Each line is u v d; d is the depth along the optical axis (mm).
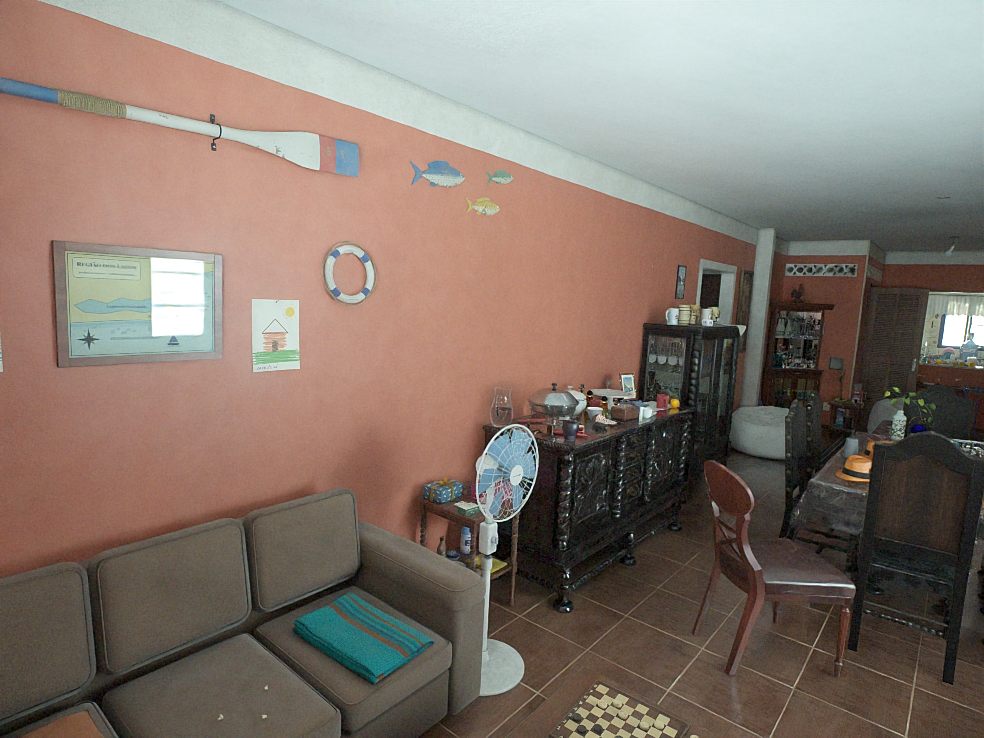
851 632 2933
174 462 2126
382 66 2591
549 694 2493
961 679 2734
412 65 2563
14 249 1703
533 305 3754
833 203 5359
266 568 2169
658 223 5053
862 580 2923
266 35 2203
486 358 3447
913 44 2132
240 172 2189
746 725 2366
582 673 2003
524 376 3769
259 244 2280
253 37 2166
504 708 2396
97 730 1522
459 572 2290
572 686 1934
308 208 2426
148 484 2066
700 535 4290
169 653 1914
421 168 2881
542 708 1823
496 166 3315
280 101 2278
